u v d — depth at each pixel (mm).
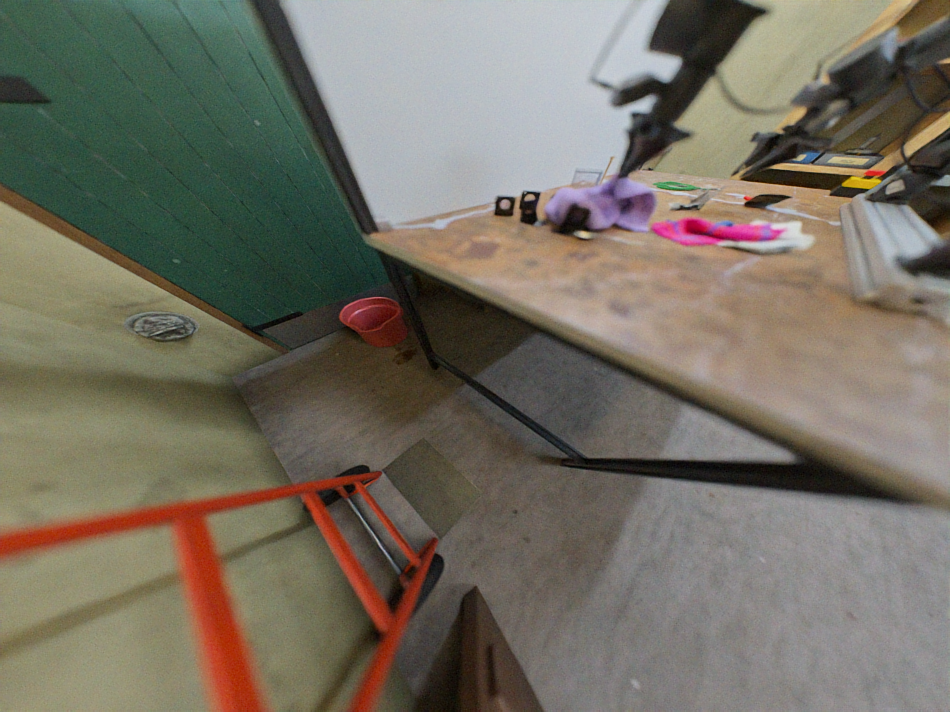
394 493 756
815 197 721
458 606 584
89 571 316
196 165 600
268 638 395
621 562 646
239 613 394
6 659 233
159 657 300
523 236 446
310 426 914
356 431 902
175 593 359
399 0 281
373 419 939
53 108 445
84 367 567
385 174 405
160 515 228
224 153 616
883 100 923
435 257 374
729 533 695
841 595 607
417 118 378
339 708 387
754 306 287
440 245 409
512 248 404
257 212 740
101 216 561
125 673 273
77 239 561
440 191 499
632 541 679
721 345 236
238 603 405
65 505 351
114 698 256
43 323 586
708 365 217
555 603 590
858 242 410
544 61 449
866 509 744
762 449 876
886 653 541
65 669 250
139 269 660
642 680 510
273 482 711
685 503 748
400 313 1126
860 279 320
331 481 506
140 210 591
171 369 806
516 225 491
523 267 353
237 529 511
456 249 398
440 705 485
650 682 509
